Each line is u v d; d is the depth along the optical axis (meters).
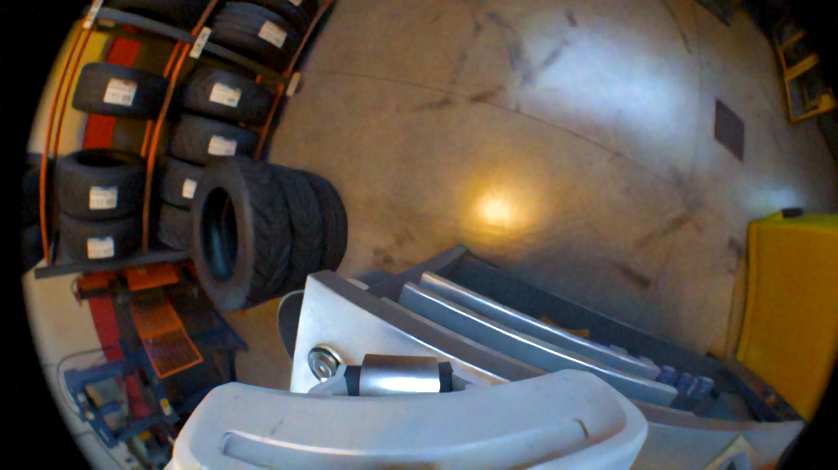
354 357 0.279
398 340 0.261
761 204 0.639
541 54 0.978
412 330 0.269
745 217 0.696
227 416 0.069
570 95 0.961
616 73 0.883
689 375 0.679
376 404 0.100
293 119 1.374
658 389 0.293
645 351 0.771
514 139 1.046
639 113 0.872
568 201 1.001
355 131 1.251
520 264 1.070
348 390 0.136
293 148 1.377
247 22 0.755
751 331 0.596
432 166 1.151
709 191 0.780
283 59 1.082
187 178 0.888
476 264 0.950
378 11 1.186
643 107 0.862
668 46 0.760
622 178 0.925
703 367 0.666
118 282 0.695
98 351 0.524
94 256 0.390
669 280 0.873
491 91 1.057
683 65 0.748
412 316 0.321
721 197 0.755
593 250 0.980
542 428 0.080
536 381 0.113
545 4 0.936
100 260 0.430
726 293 0.753
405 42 1.152
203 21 0.588
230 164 0.735
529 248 1.056
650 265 0.903
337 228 1.187
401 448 0.074
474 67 1.069
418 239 1.187
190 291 1.219
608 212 0.953
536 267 1.052
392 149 1.199
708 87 0.709
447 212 1.144
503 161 1.065
